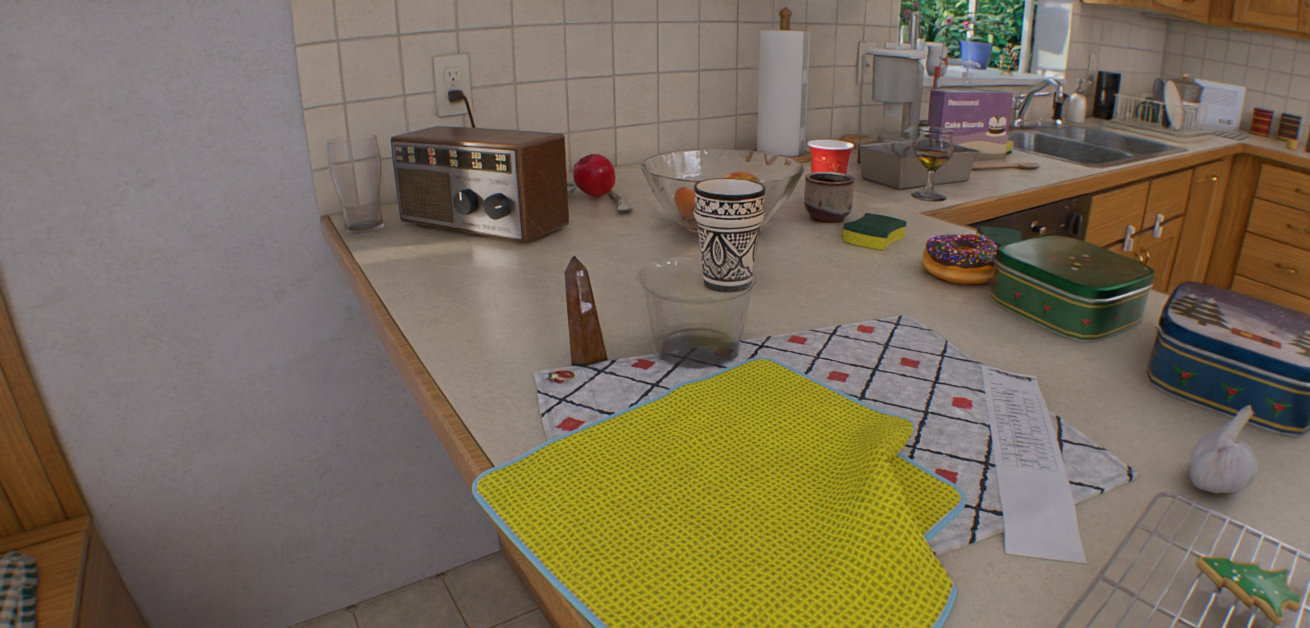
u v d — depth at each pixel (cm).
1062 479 49.1
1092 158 197.0
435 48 120.9
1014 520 45.2
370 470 142.0
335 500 139.2
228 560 128.4
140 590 118.2
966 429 56.1
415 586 156.3
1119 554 41.8
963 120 157.7
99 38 88.2
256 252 114.9
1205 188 223.8
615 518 46.2
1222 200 250.1
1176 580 39.0
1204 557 37.3
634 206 120.9
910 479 49.7
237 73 103.2
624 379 64.4
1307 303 227.9
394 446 143.6
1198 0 242.4
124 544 114.1
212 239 109.6
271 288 118.6
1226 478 44.3
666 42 147.9
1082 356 68.6
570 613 39.9
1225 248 255.4
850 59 180.5
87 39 87.1
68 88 87.7
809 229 108.7
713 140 164.0
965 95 155.3
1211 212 236.8
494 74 129.1
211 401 117.8
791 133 153.9
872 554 41.2
